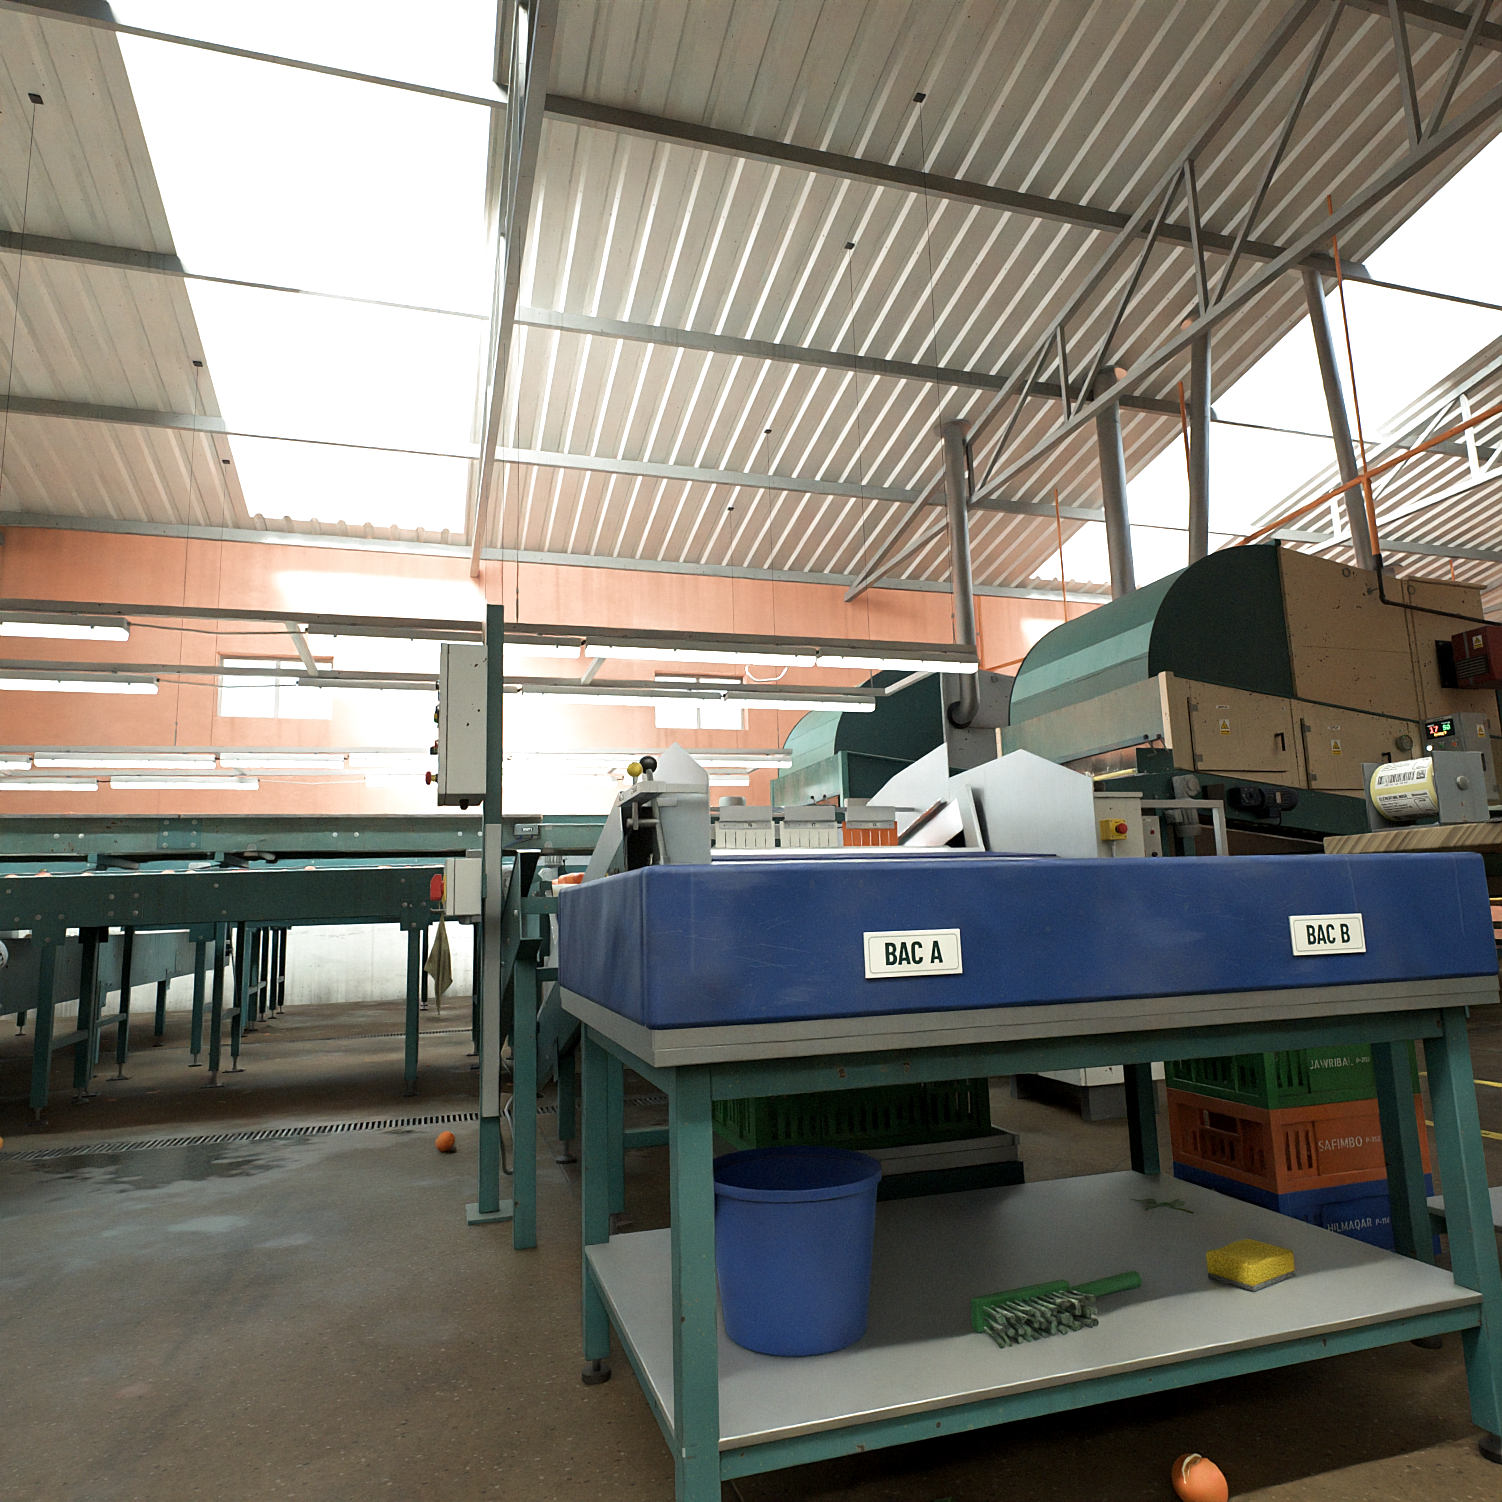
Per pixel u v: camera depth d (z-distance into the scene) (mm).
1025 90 6388
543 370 8400
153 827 4824
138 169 6360
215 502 9615
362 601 10537
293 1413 1572
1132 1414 1491
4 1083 5161
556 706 10967
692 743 11358
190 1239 2471
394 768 10367
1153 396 9426
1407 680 6958
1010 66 6271
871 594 12338
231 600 10159
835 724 9046
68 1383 1701
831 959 1122
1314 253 7810
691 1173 1076
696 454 9638
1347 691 6780
